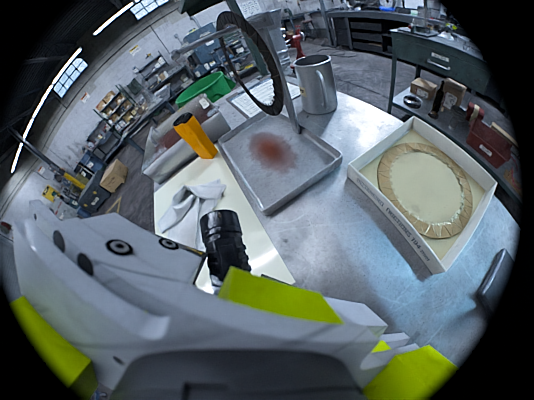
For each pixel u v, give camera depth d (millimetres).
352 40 2257
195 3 322
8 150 1871
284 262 241
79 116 3673
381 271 177
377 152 256
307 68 288
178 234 349
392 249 183
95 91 3521
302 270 224
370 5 1422
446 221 153
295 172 313
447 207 160
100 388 776
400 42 640
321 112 371
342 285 191
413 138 239
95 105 3814
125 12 2163
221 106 632
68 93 2944
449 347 71
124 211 2411
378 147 246
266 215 295
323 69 282
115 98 4088
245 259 109
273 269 239
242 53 3051
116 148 4789
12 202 1896
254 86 615
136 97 4471
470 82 357
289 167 324
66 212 3809
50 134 3227
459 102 678
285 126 396
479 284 85
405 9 921
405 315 131
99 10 1654
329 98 338
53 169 2372
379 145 243
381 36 1666
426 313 117
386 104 1412
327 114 369
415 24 467
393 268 171
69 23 1166
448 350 69
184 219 362
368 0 1360
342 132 323
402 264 167
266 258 252
